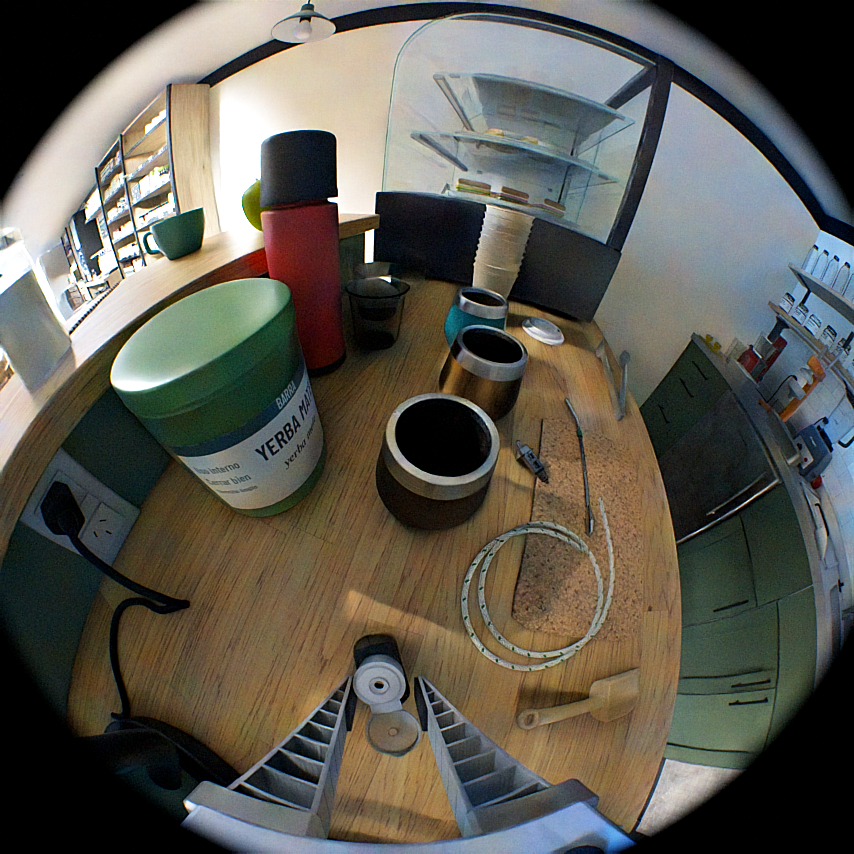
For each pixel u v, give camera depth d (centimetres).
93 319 11.5
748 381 59.5
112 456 12.0
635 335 115.7
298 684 10.4
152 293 14.0
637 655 11.9
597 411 32.1
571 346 43.6
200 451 10.7
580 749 6.8
